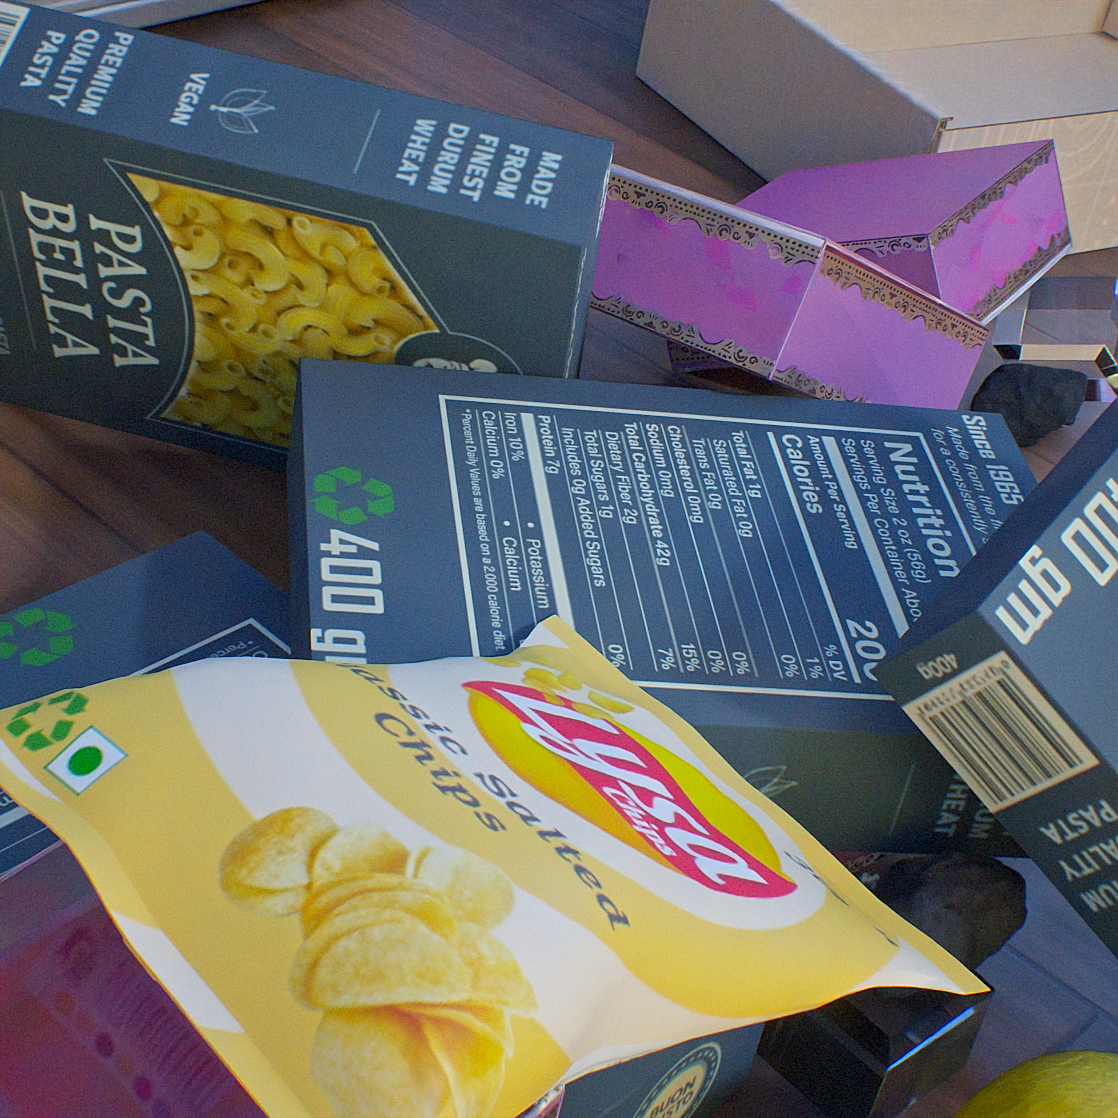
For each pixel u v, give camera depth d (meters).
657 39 0.900
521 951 0.332
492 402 0.548
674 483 0.530
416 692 0.387
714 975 0.361
